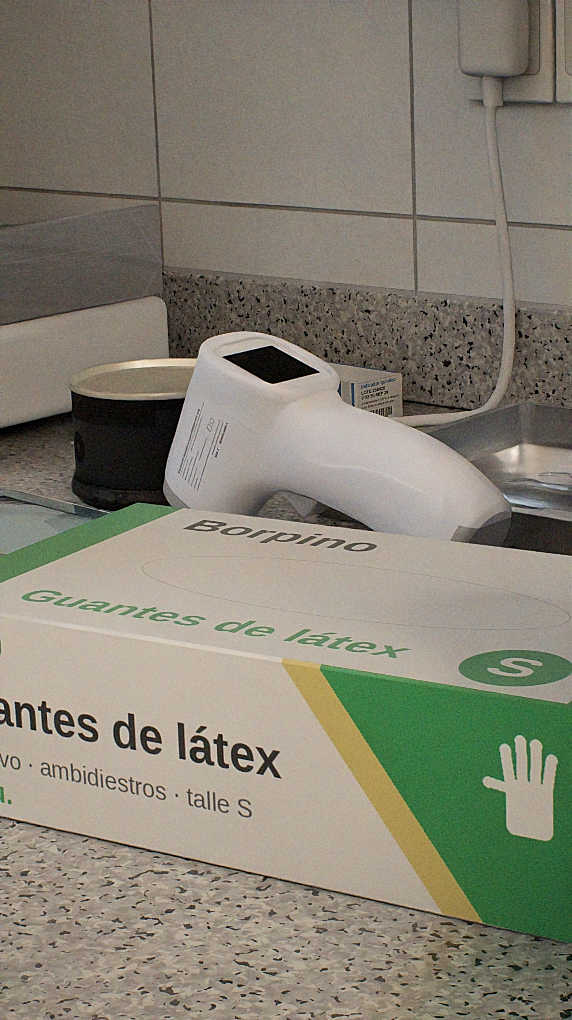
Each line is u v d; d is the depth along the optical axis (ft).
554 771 1.824
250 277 4.261
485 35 3.699
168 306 4.389
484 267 3.932
